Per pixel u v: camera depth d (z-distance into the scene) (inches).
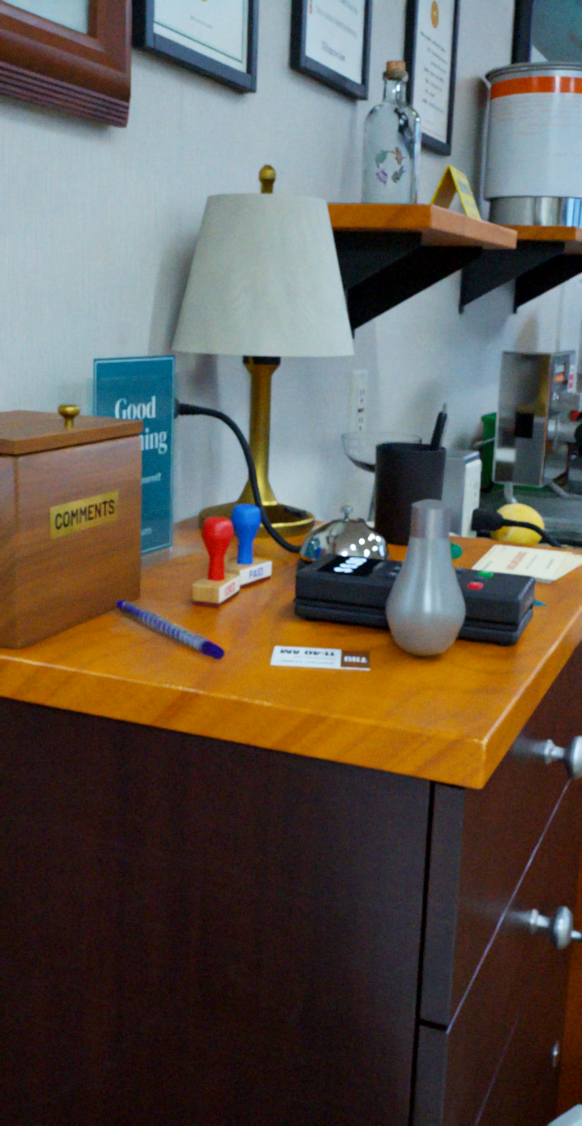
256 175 53.69
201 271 45.54
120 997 31.71
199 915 30.23
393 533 46.60
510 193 84.39
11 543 30.69
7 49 34.26
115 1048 32.09
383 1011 28.62
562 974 47.98
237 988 30.17
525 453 75.53
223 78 48.38
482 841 29.35
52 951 32.35
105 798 30.74
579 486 87.24
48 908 32.14
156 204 45.74
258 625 34.54
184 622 34.56
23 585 31.07
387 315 73.22
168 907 30.57
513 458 75.88
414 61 70.56
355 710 27.67
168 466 43.39
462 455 64.05
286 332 44.45
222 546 36.59
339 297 46.30
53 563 32.27
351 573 34.75
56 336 40.52
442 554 30.94
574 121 82.22
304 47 55.48
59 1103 33.23
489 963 32.19
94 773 30.73
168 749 29.71
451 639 31.31
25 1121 33.86
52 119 38.91
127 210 43.83
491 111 85.74
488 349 98.73
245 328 44.36
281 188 56.39
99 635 32.93
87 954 31.89
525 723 30.54
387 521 46.65
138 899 30.90
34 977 32.77
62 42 36.86
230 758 29.04
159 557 42.97
